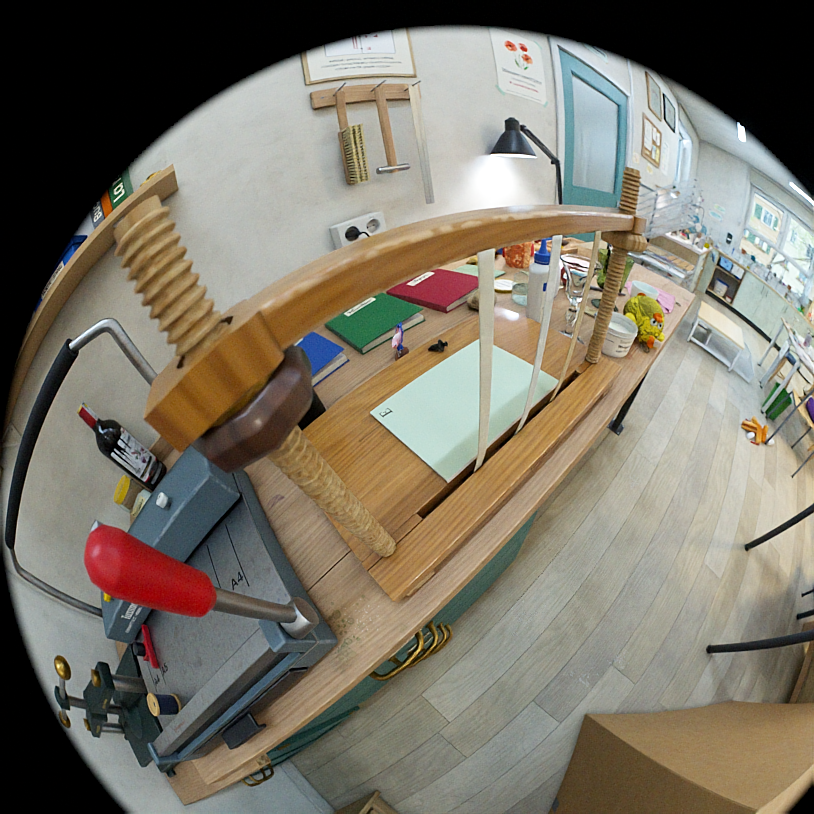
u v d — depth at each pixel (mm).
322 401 434
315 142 214
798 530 933
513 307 528
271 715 218
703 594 943
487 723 841
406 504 286
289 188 286
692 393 1511
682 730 478
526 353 383
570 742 759
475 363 372
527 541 1168
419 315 510
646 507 1179
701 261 1437
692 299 609
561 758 728
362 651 258
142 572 60
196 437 65
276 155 190
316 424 352
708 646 817
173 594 76
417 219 560
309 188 317
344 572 300
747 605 853
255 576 245
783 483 1108
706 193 1257
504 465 297
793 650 605
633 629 941
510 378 353
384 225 487
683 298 602
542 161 551
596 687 856
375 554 264
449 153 410
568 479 1284
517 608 1046
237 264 347
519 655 959
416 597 283
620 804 319
